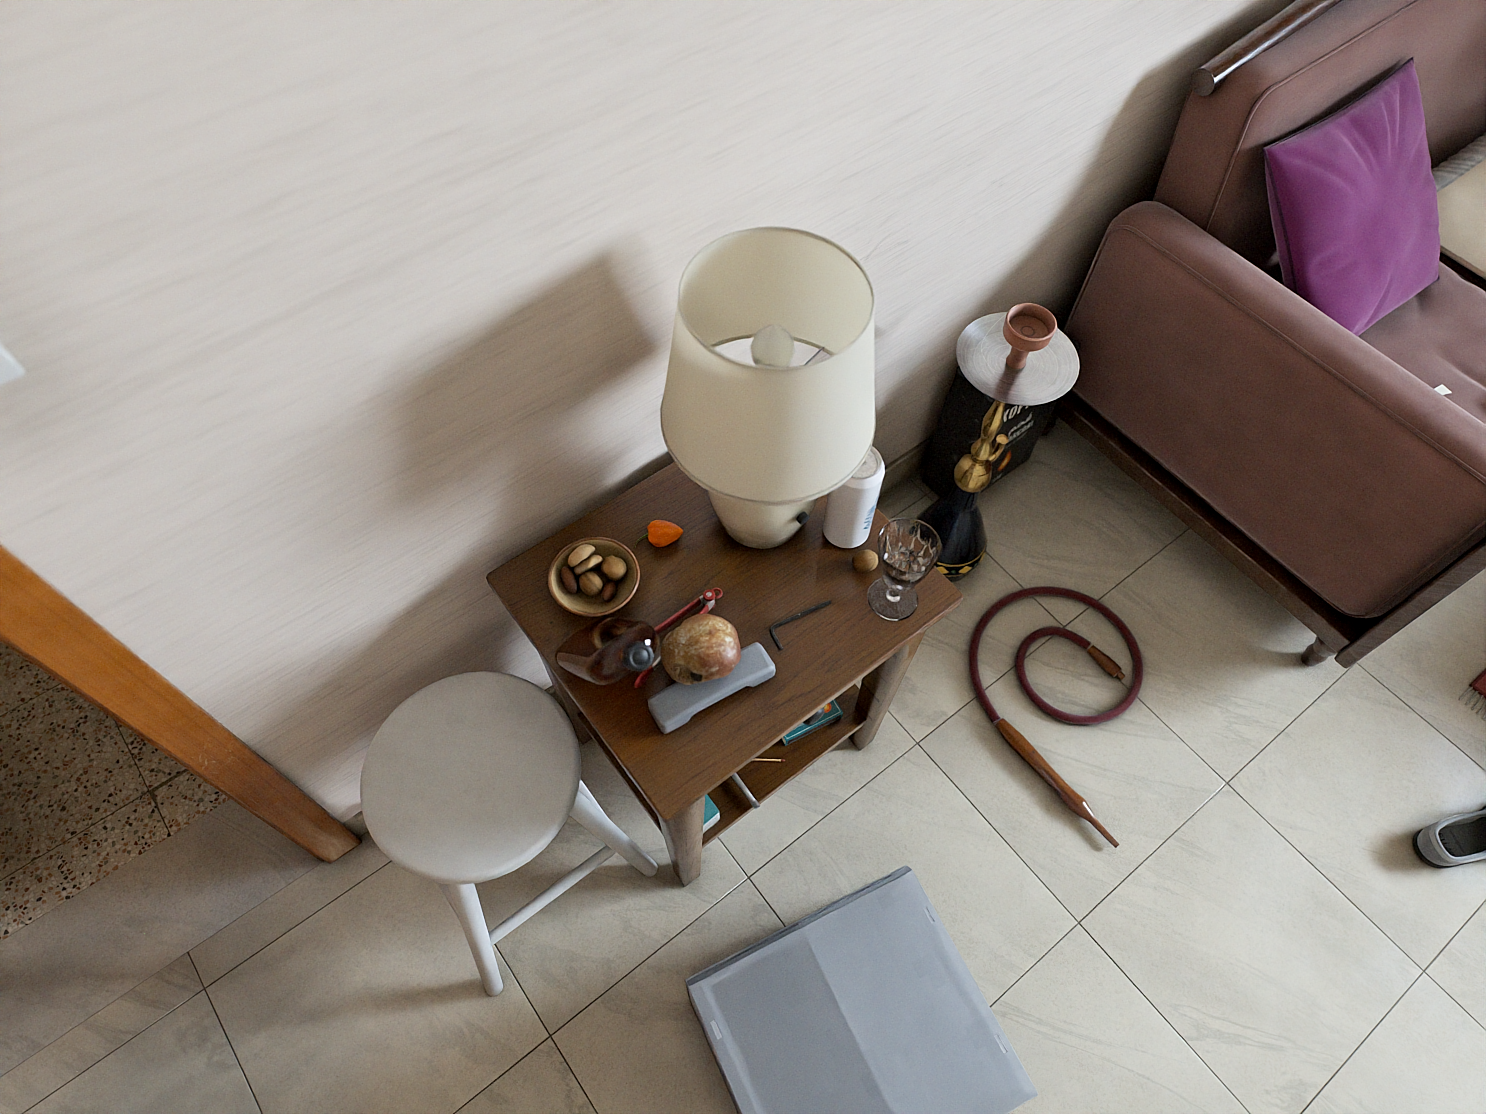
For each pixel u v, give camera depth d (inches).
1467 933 65.79
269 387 36.29
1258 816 69.47
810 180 47.69
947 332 69.53
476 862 49.35
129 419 33.62
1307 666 75.50
